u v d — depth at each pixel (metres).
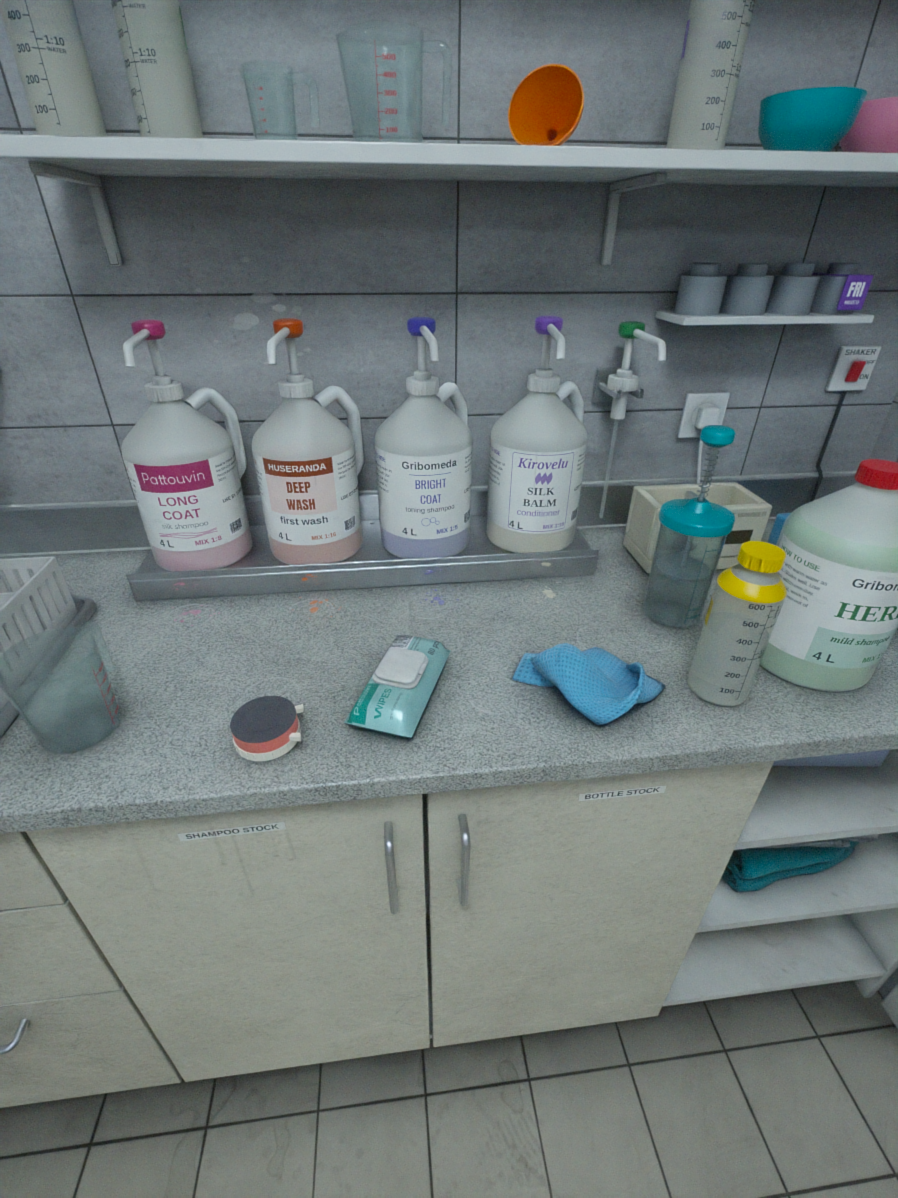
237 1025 0.918
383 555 0.972
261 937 0.789
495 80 0.790
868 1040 1.161
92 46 0.726
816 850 1.023
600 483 1.128
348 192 0.838
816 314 0.927
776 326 1.013
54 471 1.001
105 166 0.692
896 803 0.898
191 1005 0.867
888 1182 0.986
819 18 0.795
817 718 0.698
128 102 0.758
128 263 0.853
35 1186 0.978
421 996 0.939
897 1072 1.116
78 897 0.695
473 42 0.766
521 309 0.950
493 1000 0.978
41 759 0.639
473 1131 1.040
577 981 0.977
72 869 0.665
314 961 0.840
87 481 1.017
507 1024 1.038
